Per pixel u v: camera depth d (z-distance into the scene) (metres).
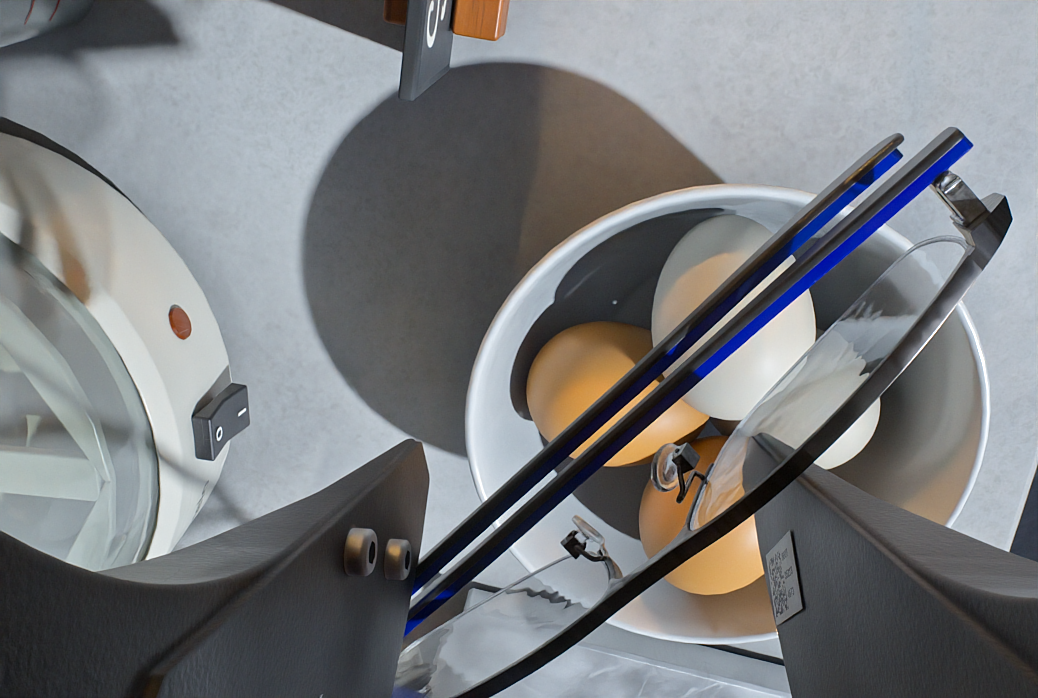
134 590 0.063
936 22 0.263
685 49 0.272
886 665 0.091
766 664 0.357
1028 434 0.311
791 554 0.125
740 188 0.224
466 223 0.300
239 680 0.079
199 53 0.286
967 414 0.247
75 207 0.272
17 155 0.278
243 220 0.307
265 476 0.347
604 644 0.346
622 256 0.275
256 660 0.083
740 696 0.346
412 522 0.144
